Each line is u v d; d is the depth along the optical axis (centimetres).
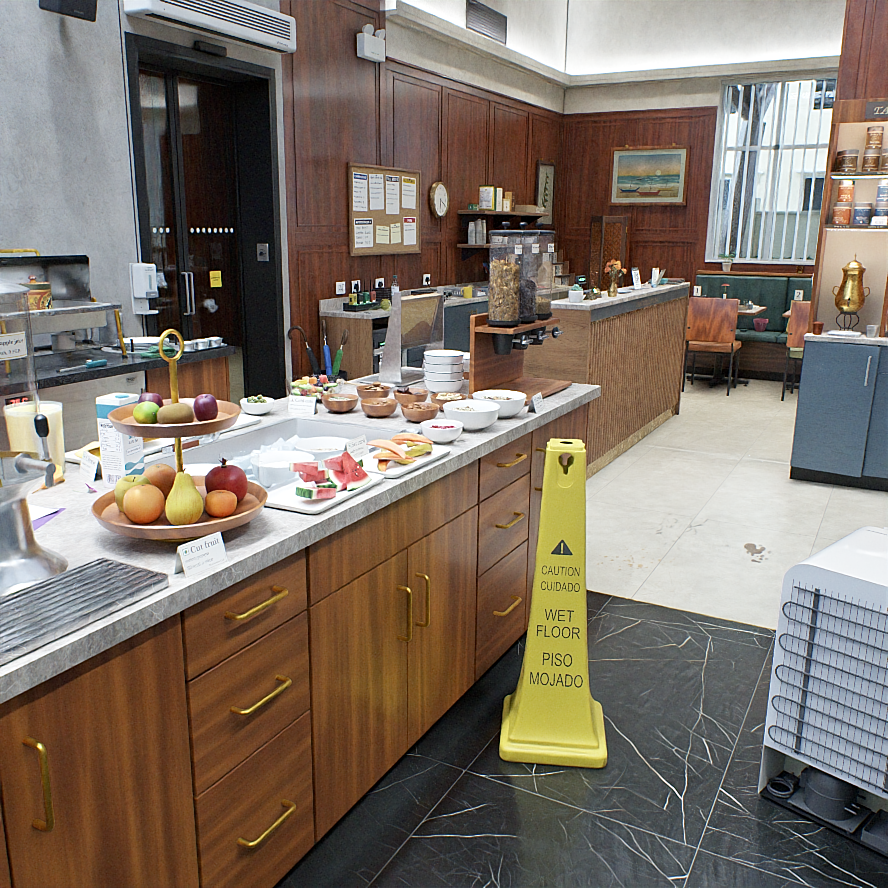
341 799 208.4
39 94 405.7
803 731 222.4
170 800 155.2
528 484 291.4
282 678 178.1
